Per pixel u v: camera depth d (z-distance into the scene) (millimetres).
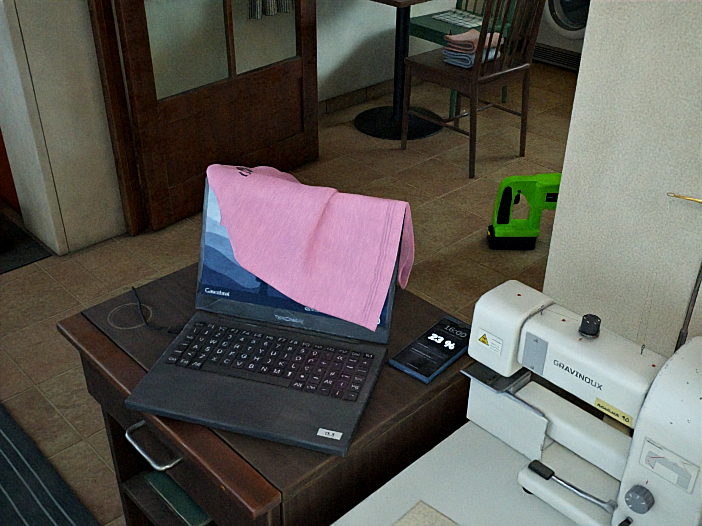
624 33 990
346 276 1106
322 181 3532
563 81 4742
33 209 2982
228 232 1116
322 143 3904
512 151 3836
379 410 1026
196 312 1212
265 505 894
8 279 2820
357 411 1003
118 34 2769
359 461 1002
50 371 2384
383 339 1110
